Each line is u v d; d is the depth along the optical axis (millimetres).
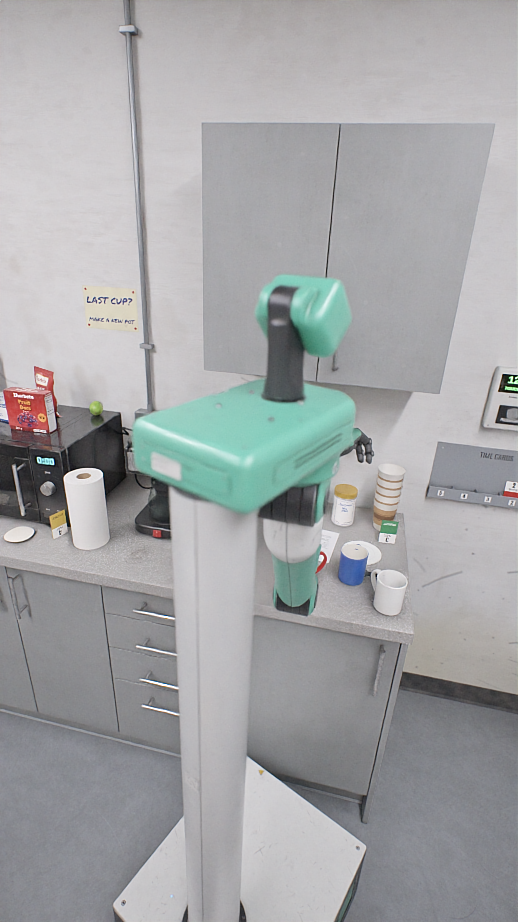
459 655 2009
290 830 1342
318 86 1330
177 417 620
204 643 684
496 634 1927
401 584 1294
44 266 1716
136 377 1814
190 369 1753
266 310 663
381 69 1285
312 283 668
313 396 731
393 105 1310
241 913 1167
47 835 1565
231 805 865
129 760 1800
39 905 1402
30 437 1533
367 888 1474
